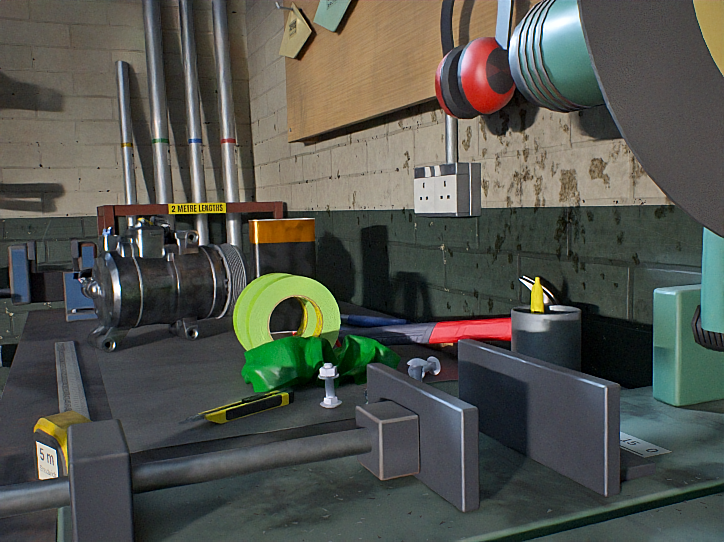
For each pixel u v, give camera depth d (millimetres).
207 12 2385
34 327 1437
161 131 2235
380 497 430
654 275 818
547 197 989
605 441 418
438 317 1299
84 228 2281
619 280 870
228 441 695
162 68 2259
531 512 404
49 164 2228
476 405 549
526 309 865
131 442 696
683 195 406
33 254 1472
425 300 1342
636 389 660
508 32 845
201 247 1256
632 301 852
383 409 455
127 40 2292
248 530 391
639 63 387
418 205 1246
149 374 986
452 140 1188
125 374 990
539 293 838
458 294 1228
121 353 1139
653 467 454
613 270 879
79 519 352
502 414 516
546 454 471
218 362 1051
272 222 1178
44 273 1518
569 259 954
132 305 1141
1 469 636
